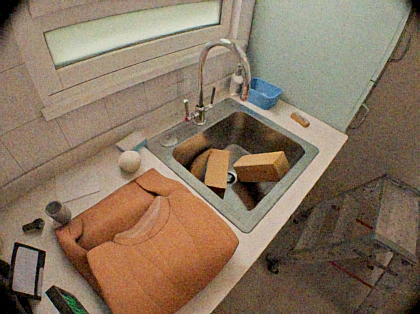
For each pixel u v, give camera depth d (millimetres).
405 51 658
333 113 942
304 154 831
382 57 701
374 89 1261
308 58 894
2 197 555
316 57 868
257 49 1038
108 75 670
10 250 491
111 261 451
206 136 914
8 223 538
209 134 924
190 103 977
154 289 408
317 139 902
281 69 1007
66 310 349
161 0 659
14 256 424
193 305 469
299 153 883
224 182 850
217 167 898
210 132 921
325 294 1301
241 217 628
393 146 1341
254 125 987
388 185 982
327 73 871
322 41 818
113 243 510
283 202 678
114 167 712
